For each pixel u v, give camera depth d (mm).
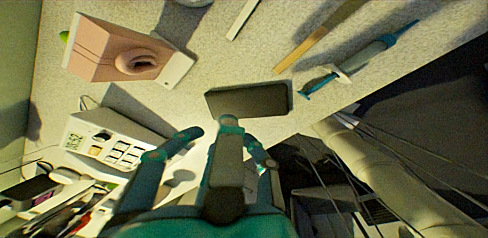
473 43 785
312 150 1337
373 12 150
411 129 1108
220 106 223
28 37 200
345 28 160
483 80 876
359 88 194
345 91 198
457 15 144
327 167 1438
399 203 321
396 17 150
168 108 248
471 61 830
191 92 226
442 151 1186
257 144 128
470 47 796
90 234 751
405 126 1100
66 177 388
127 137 238
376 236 1178
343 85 194
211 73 205
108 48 117
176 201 1235
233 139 68
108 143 248
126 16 178
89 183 435
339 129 634
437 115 1026
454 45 158
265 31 170
